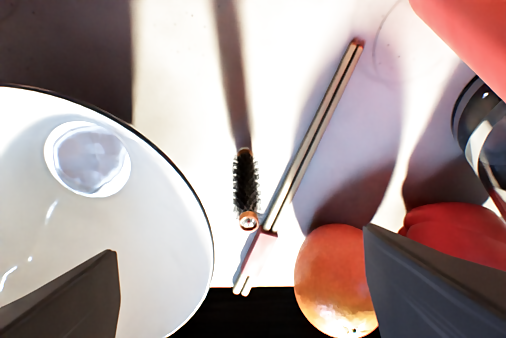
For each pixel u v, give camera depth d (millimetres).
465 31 173
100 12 234
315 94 270
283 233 341
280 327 1711
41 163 277
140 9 234
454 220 288
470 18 168
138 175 281
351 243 293
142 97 265
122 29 240
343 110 278
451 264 63
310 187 314
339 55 256
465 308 53
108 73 255
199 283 245
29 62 248
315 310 292
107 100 265
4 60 247
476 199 330
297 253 322
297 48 252
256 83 263
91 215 297
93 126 266
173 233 263
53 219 287
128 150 274
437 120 286
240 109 273
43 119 247
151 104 268
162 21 238
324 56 255
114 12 234
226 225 332
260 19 241
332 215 332
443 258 66
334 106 270
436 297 61
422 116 284
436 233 285
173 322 263
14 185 267
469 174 315
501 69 151
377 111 280
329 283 283
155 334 269
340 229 306
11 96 190
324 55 255
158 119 275
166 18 238
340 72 257
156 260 277
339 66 257
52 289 70
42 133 262
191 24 240
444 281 58
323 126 279
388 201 326
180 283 260
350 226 314
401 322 75
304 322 1699
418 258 68
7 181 262
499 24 151
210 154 293
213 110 273
